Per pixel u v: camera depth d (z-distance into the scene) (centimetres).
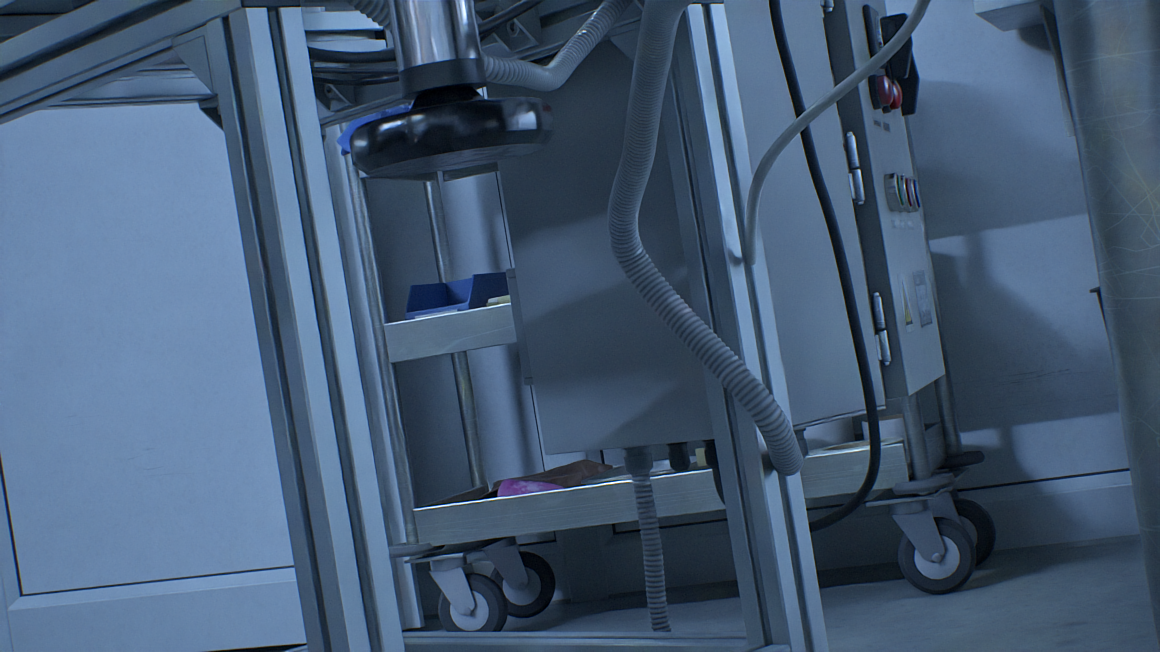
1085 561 267.9
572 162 151.9
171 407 314.3
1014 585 257.7
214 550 312.4
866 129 148.1
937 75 288.5
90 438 322.3
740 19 140.9
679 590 302.6
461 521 276.3
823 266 144.0
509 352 312.9
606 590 307.2
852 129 148.2
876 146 151.7
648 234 147.0
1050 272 284.6
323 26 161.4
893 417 282.9
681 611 281.9
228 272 307.2
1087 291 283.1
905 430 256.4
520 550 303.1
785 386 138.6
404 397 319.4
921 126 289.6
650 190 146.3
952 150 288.3
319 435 111.7
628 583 306.0
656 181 145.8
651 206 146.4
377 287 280.0
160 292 313.6
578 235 152.4
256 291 113.7
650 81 116.0
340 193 300.7
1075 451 284.8
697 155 136.9
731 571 300.4
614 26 141.3
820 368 142.6
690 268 138.6
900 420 275.0
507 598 299.6
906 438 257.0
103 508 322.1
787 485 137.7
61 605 324.8
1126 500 280.6
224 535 311.3
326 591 112.2
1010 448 287.8
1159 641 75.1
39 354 326.0
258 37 111.9
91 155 318.0
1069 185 283.1
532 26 145.9
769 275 140.0
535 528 272.7
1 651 331.5
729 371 131.9
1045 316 285.2
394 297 319.0
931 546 258.5
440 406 317.3
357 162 95.6
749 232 135.1
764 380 138.6
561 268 154.1
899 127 167.1
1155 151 72.6
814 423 141.5
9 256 327.4
